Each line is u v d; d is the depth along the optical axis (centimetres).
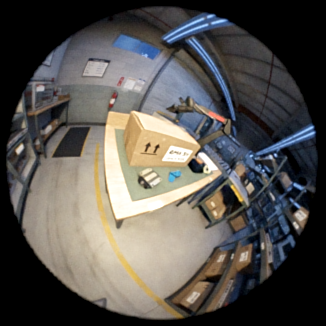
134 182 26.9
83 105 119.2
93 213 62.6
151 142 27.8
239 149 575.1
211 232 104.8
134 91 177.0
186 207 134.8
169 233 87.4
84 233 37.8
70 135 108.3
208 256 60.9
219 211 106.9
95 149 131.0
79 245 22.8
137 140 25.1
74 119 124.8
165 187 31.6
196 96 263.9
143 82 164.5
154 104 233.7
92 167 104.0
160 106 248.2
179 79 185.7
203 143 60.6
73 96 77.8
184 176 42.6
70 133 111.1
